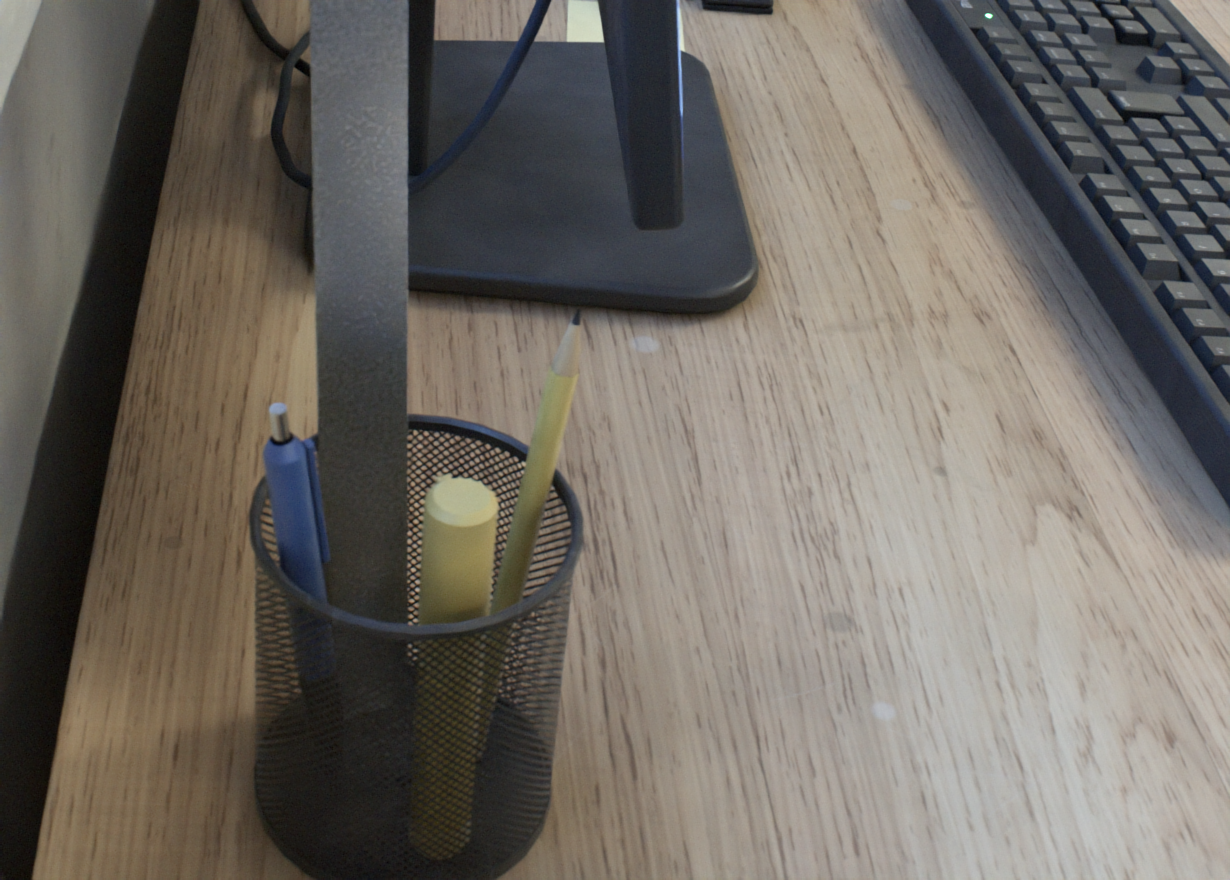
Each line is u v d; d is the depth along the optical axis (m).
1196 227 0.790
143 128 1.013
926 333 0.752
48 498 0.708
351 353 0.503
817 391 0.712
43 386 0.692
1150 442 0.695
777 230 0.817
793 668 0.579
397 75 0.483
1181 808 0.532
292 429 0.670
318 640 0.480
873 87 0.948
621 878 0.501
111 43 0.865
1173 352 0.707
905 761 0.545
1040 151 0.845
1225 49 1.018
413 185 0.742
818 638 0.591
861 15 1.025
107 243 0.872
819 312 0.761
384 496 0.523
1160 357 0.716
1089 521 0.651
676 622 0.594
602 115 0.871
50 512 0.714
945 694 0.571
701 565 0.620
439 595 0.458
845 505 0.652
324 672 0.460
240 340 0.716
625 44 0.547
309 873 0.492
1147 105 0.895
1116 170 0.837
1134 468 0.680
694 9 1.017
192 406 0.677
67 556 0.761
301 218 0.799
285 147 0.820
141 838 0.501
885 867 0.509
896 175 0.868
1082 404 0.714
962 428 0.696
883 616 0.602
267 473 0.455
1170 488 0.670
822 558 0.626
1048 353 0.744
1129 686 0.578
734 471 0.666
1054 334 0.757
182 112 0.875
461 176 0.812
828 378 0.720
